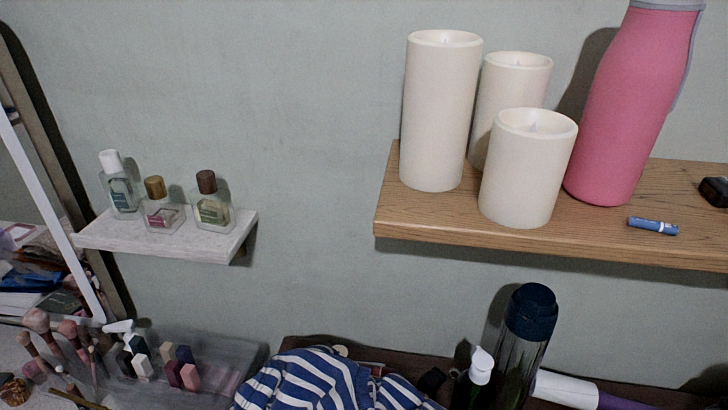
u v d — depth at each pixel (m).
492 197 0.404
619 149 0.397
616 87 0.376
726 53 0.465
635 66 0.361
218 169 0.666
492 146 0.389
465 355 0.817
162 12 0.542
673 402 0.717
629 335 0.719
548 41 0.488
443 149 0.431
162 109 0.622
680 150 0.532
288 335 0.872
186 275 0.820
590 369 0.781
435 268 0.706
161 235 0.636
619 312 0.695
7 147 0.626
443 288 0.729
